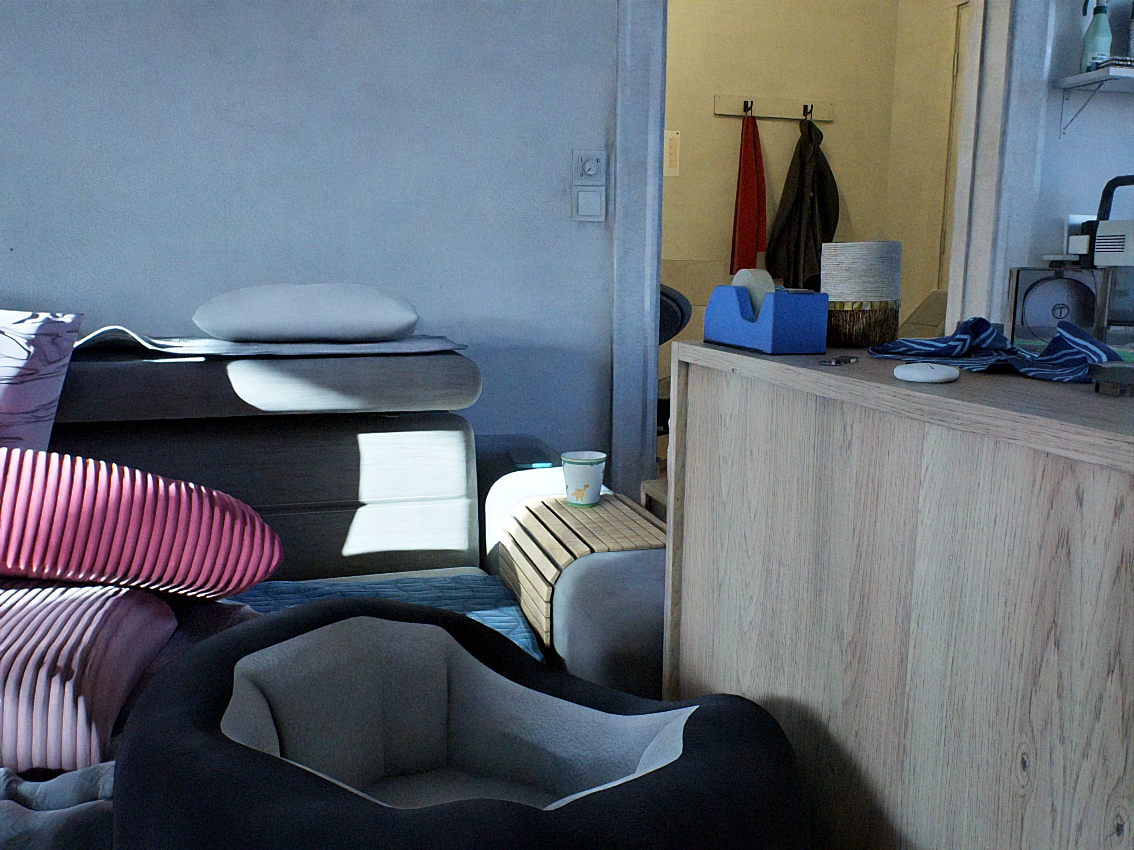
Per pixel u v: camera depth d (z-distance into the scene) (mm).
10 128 1913
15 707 857
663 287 2587
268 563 1152
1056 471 503
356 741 810
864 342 908
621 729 787
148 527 1100
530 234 2239
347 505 1668
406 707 841
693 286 4266
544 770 839
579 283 2291
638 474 2400
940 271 4494
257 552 1147
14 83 1903
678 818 576
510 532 1510
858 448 680
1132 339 2171
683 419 977
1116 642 469
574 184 2241
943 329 3711
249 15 2001
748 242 4585
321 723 774
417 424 1701
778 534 798
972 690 572
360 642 825
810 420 742
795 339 826
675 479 985
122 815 636
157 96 1977
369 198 2126
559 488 1673
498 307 2245
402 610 889
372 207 2131
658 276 2344
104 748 869
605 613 1122
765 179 4680
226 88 2011
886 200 4881
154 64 1966
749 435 843
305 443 1641
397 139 2122
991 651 555
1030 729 527
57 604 1057
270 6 2009
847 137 4767
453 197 2176
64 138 1942
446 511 1706
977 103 2614
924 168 4581
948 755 596
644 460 2395
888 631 653
